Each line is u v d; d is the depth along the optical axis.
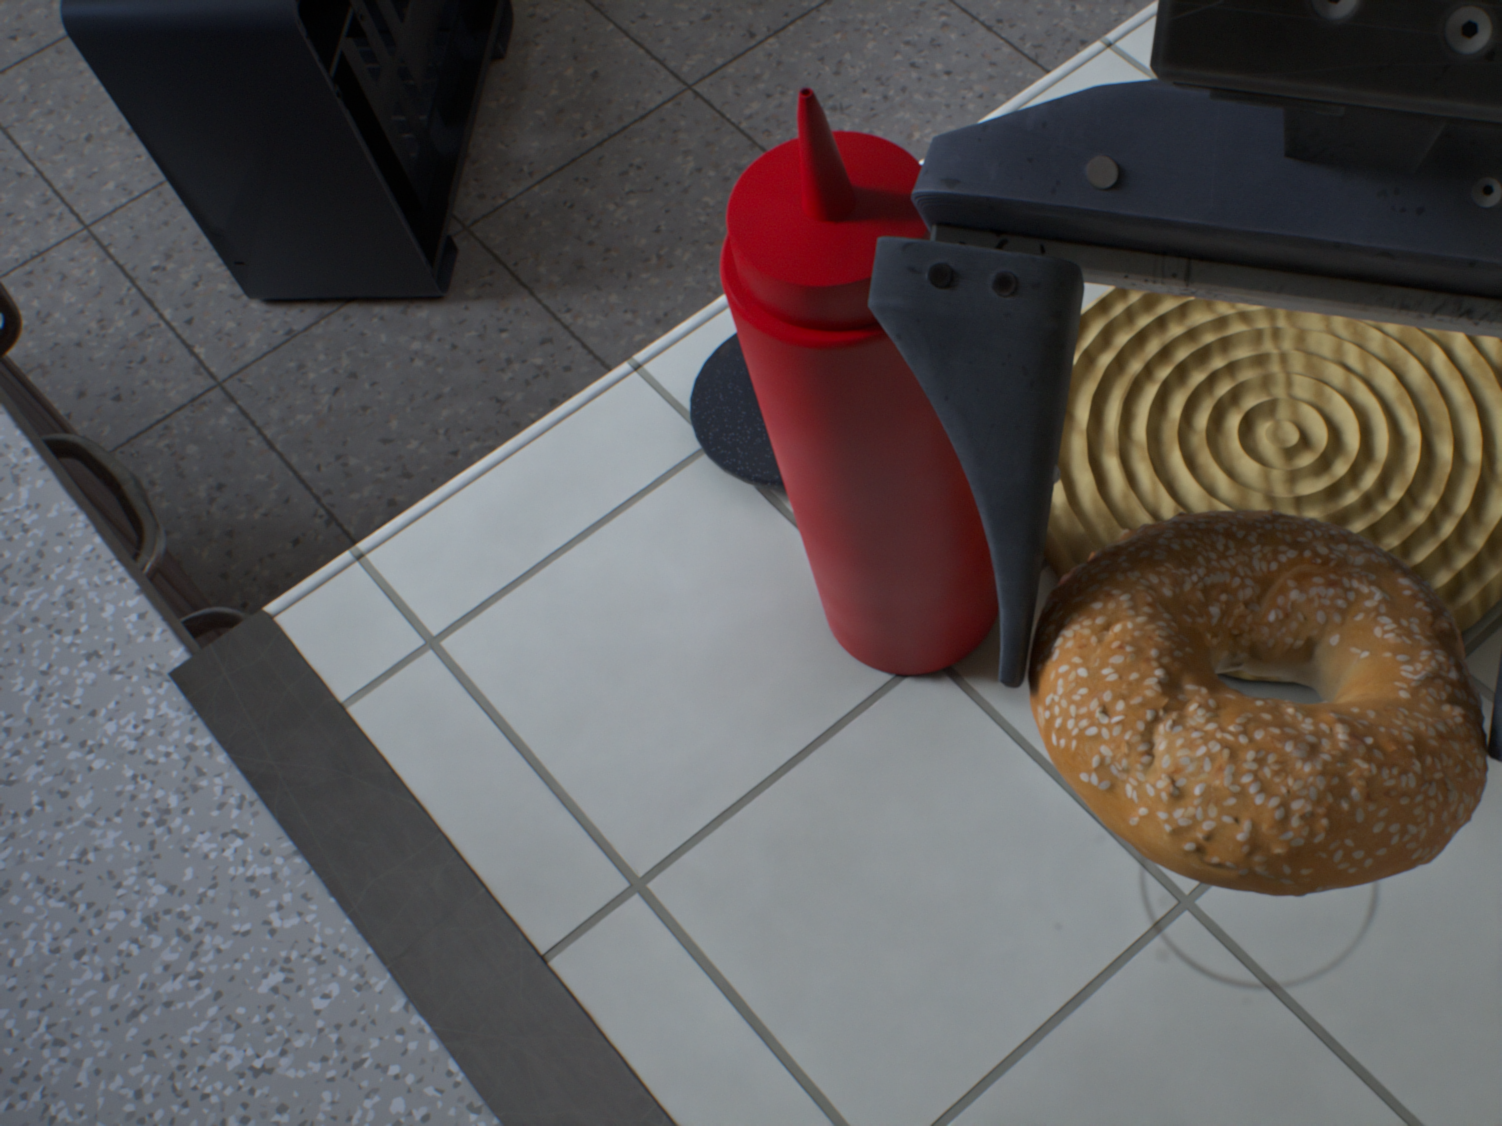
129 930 0.490
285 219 1.674
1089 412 0.546
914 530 0.446
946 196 0.301
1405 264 0.297
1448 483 0.527
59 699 0.529
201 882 0.496
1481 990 0.460
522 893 0.489
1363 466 0.534
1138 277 0.315
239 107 1.546
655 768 0.506
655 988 0.473
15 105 1.968
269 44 1.481
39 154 1.926
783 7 1.981
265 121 1.561
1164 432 0.545
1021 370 0.306
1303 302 0.313
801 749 0.507
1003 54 1.923
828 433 0.405
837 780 0.501
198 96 1.536
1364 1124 0.445
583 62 1.953
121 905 0.494
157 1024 0.475
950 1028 0.463
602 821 0.499
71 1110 0.465
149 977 0.482
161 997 0.479
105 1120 0.463
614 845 0.495
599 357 1.739
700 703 0.516
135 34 1.475
